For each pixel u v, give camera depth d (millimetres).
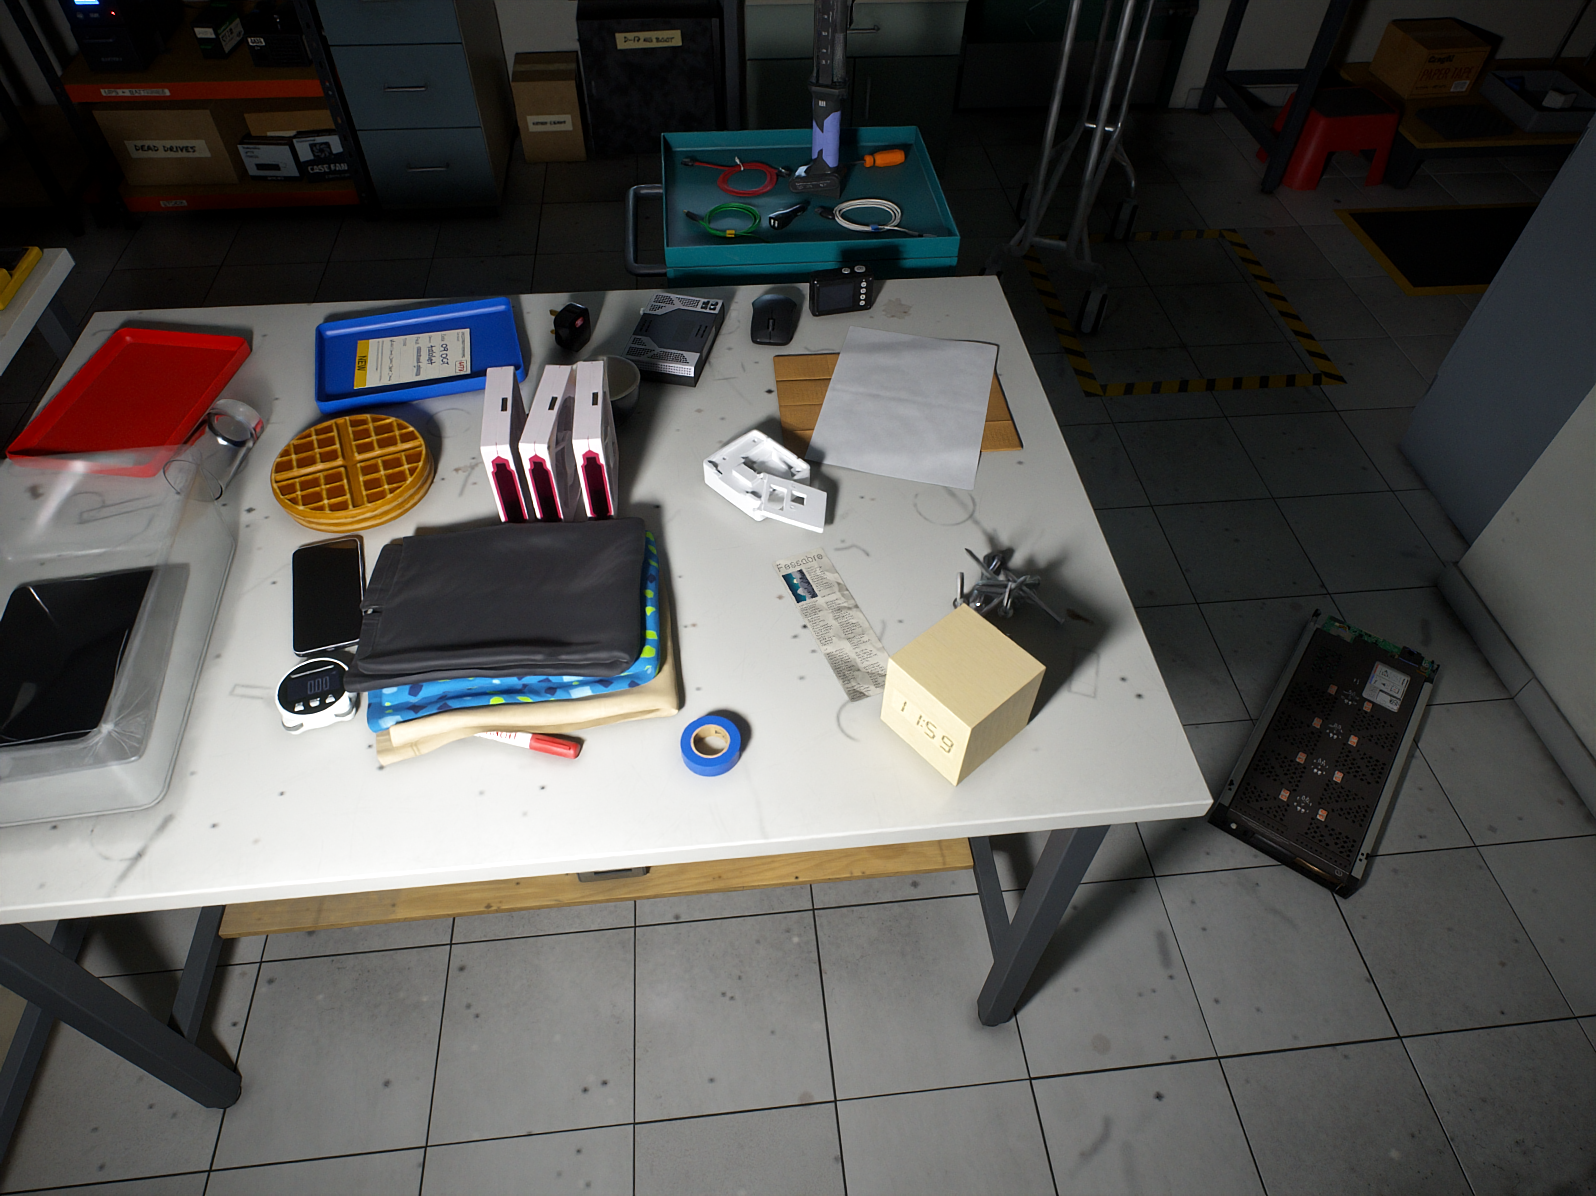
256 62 2807
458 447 1245
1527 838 1817
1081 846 1108
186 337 1352
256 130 3020
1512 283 2124
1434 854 1792
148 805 919
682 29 3116
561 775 949
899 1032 1574
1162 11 3460
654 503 1188
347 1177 1428
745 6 2810
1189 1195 1437
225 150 2950
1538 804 1863
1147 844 1792
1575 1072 1558
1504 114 3405
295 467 1159
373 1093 1500
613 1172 1440
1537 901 1739
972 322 1442
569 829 913
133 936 1645
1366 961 1664
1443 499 2368
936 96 3039
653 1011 1586
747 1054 1548
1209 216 3231
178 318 1405
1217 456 2475
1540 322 2060
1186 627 2119
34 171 3024
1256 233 3169
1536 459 2093
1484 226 3218
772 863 1557
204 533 1141
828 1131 1481
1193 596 2179
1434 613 2160
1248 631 2116
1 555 1112
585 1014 1581
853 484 1217
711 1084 1519
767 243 1539
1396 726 1914
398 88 2741
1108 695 1023
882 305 1465
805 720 995
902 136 1817
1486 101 3469
